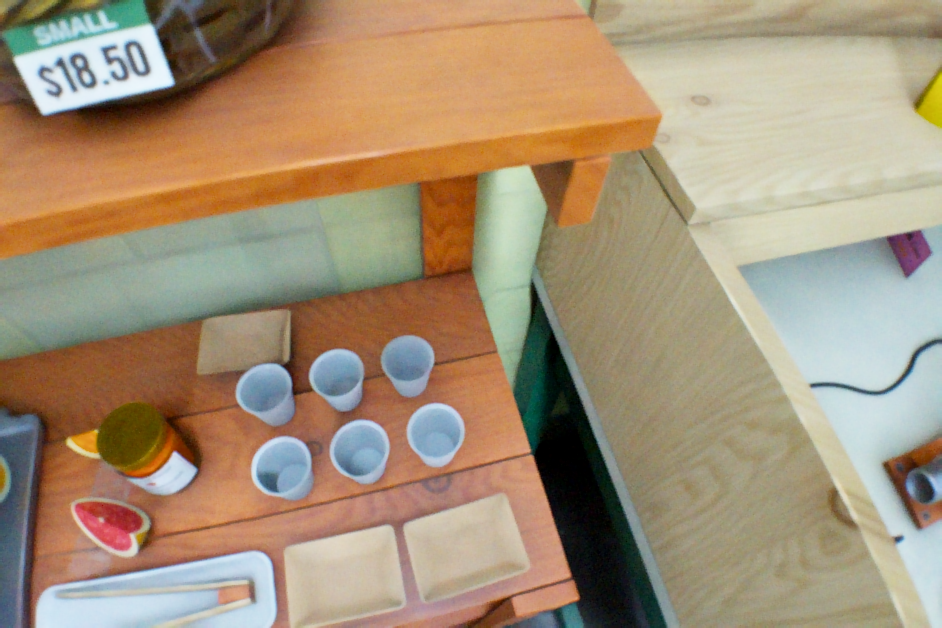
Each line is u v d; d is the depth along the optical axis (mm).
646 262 452
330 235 620
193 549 499
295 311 655
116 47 170
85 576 477
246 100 213
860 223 447
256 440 563
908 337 704
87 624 450
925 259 724
